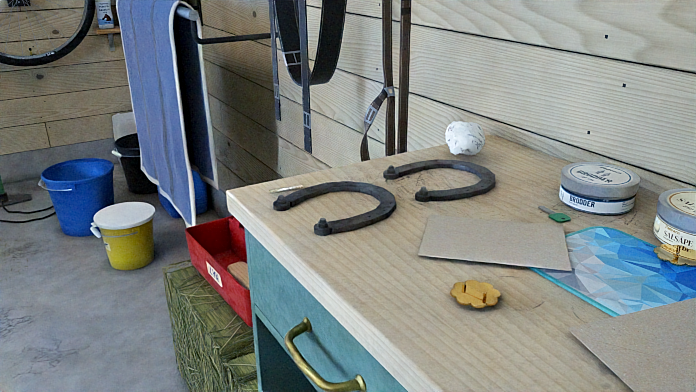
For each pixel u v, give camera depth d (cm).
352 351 65.6
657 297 59.5
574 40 91.5
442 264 66.8
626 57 84.6
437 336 54.7
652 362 50.3
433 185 88.3
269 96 200.4
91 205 261.4
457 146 96.3
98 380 178.7
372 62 141.6
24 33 308.0
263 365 99.2
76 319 207.9
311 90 172.4
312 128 177.1
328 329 70.1
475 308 58.8
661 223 70.5
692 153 79.3
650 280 62.5
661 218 70.6
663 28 79.1
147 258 241.3
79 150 341.0
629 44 83.8
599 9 86.7
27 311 212.8
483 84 110.7
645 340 52.9
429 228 74.3
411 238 72.8
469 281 62.0
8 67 309.5
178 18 183.0
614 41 85.7
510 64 103.9
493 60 107.2
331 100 163.2
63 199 257.3
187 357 167.1
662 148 82.8
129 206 244.4
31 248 257.0
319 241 72.4
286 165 200.2
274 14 136.1
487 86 109.9
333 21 130.5
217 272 149.5
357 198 84.2
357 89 150.1
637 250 68.5
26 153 327.6
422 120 129.3
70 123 333.7
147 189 309.3
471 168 92.5
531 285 62.6
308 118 138.6
